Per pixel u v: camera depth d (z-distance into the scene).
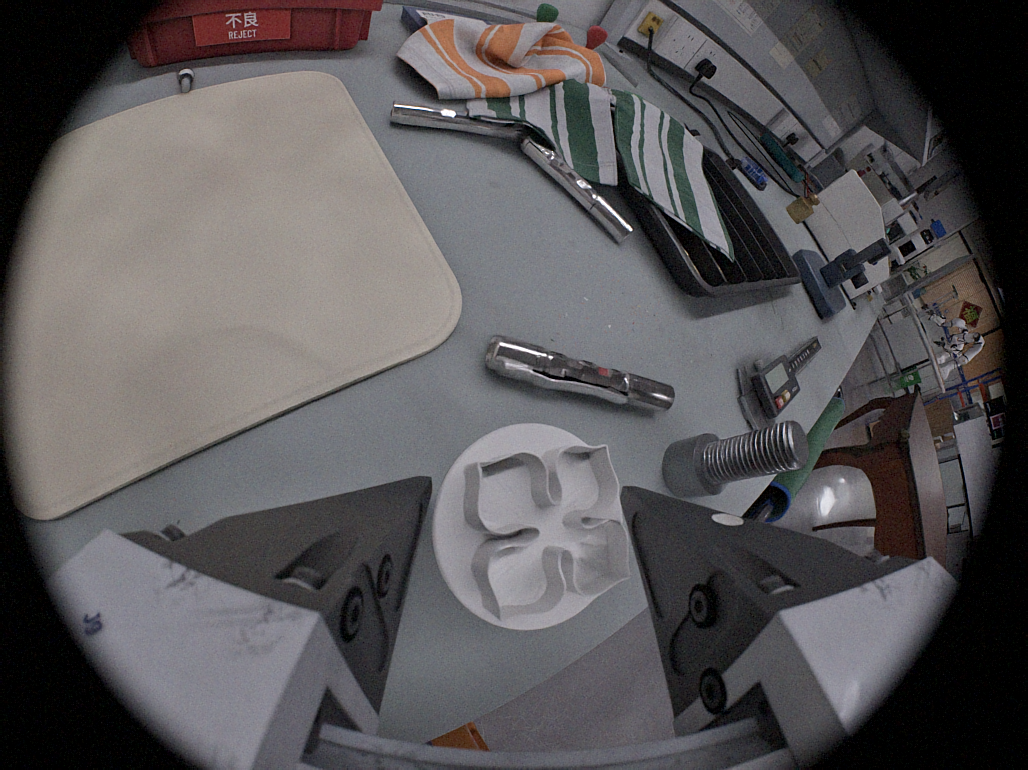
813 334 0.311
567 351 0.160
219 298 0.106
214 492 0.088
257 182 0.128
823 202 0.469
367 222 0.141
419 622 0.098
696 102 0.544
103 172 0.095
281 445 0.102
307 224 0.130
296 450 0.104
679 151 0.273
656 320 0.194
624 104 0.245
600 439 0.149
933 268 4.719
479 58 0.233
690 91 0.560
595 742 0.716
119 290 0.089
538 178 0.203
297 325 0.115
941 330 3.563
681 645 0.050
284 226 0.126
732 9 0.418
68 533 0.059
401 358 0.126
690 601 0.050
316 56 0.182
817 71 0.583
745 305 0.252
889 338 4.561
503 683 0.098
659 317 0.196
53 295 0.074
